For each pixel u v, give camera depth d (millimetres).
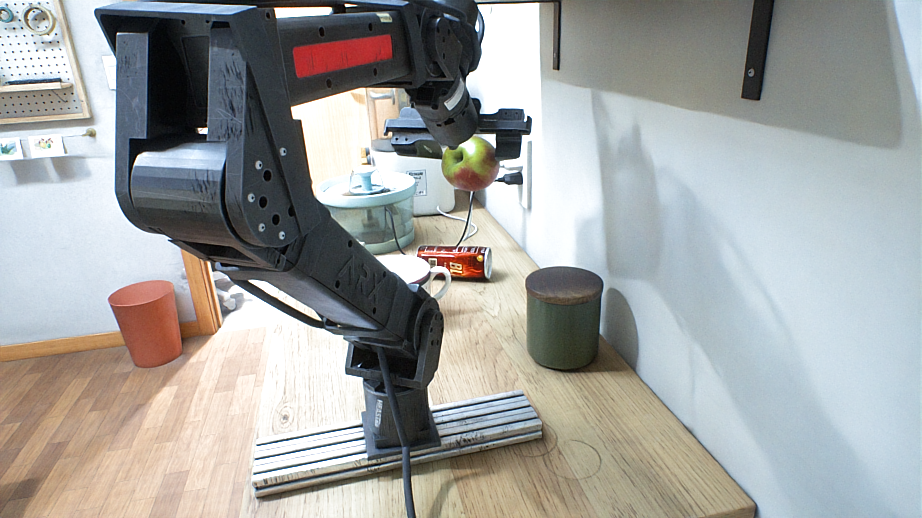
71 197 2157
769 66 417
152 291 2318
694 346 554
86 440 1827
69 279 2261
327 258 369
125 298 2261
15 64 1947
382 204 1025
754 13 420
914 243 324
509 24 999
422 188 1243
